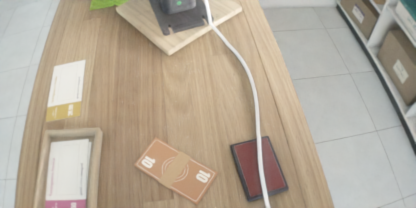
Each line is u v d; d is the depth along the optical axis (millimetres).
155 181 512
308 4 2233
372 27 1812
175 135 565
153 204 488
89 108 598
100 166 526
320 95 1764
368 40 1907
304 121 583
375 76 1860
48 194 479
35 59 1949
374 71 1886
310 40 2037
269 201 492
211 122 582
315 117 1675
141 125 577
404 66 1550
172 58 676
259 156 519
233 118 587
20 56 1974
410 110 1496
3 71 1892
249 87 630
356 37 2054
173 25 701
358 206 1366
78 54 689
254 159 524
